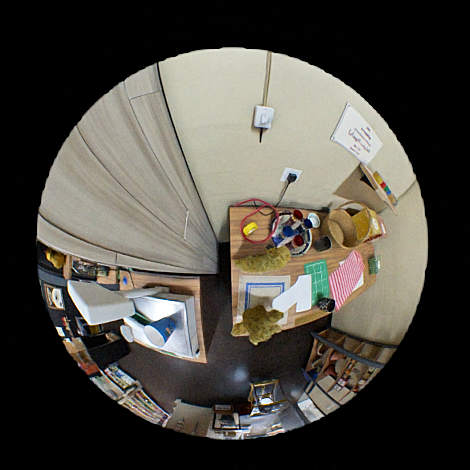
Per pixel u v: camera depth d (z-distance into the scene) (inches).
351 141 4.46
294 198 21.69
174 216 11.65
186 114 5.82
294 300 18.20
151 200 7.26
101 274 16.28
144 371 29.26
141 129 3.35
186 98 3.73
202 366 38.57
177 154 10.03
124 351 29.36
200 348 15.78
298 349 40.43
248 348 43.04
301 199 21.71
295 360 37.67
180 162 11.30
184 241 14.43
